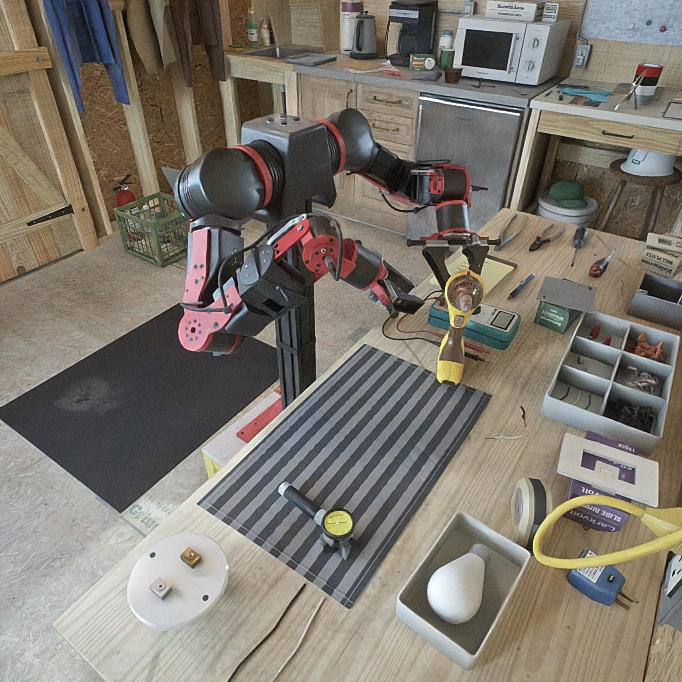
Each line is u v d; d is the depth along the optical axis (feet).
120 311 8.465
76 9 8.219
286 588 2.017
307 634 1.883
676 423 2.735
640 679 1.778
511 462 2.518
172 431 6.384
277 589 2.013
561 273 3.975
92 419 6.532
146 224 9.089
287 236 2.217
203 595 1.848
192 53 9.950
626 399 2.800
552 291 3.415
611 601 1.941
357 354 3.164
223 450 4.181
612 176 9.535
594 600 1.978
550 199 9.241
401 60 9.652
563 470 2.238
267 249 2.252
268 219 2.823
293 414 2.757
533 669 1.799
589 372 3.035
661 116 7.045
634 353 3.030
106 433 6.348
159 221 9.105
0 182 8.491
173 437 6.307
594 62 8.764
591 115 7.399
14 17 7.706
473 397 2.871
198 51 11.132
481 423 2.721
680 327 3.382
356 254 2.271
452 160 8.967
